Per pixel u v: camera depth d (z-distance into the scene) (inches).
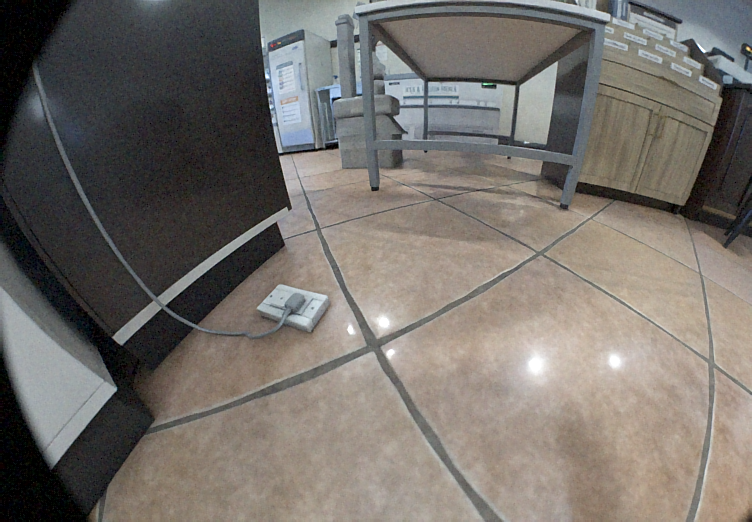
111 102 4.00
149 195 7.33
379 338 11.96
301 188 39.76
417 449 6.94
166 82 6.37
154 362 7.64
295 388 8.88
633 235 23.07
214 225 12.19
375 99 46.47
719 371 6.38
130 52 3.81
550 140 45.09
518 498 4.94
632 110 25.92
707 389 5.88
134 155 6.01
